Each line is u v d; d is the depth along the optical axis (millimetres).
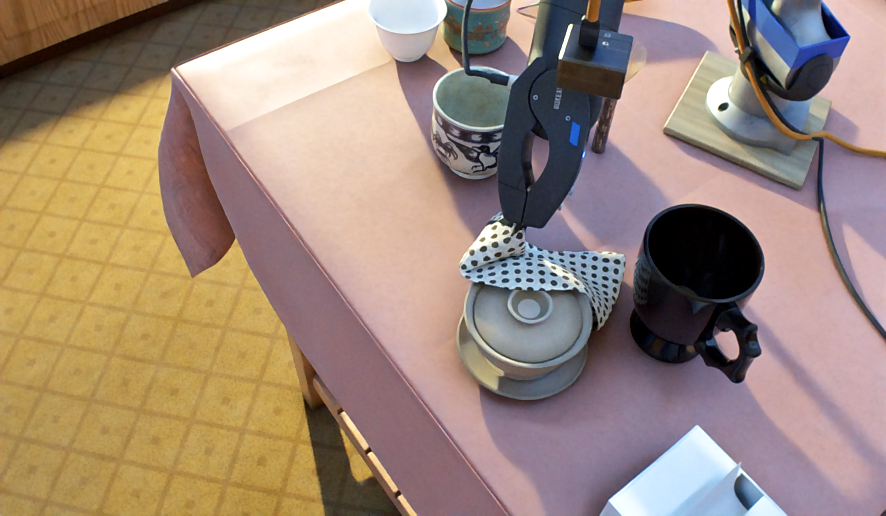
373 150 831
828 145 870
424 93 888
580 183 816
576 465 630
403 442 772
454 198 796
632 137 861
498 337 635
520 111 606
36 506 1325
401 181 807
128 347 1527
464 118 834
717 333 639
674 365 690
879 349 708
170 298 1601
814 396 676
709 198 811
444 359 684
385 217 777
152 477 1372
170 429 1429
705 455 585
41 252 1655
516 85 603
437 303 719
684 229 671
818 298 740
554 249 762
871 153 859
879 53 980
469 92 812
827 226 789
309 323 884
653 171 831
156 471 1379
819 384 684
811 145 855
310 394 1415
